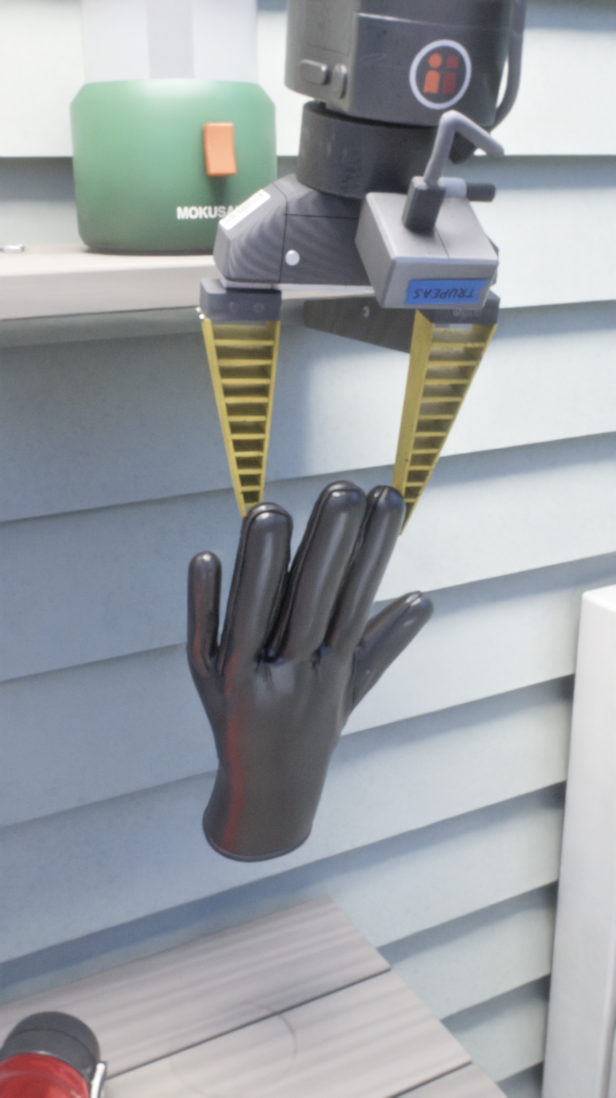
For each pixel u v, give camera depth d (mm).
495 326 520
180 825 859
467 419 869
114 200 567
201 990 820
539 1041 1142
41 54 651
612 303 921
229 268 469
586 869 1028
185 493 767
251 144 571
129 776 814
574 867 1044
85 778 799
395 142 443
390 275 400
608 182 880
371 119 446
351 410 820
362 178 449
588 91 838
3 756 769
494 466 909
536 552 941
